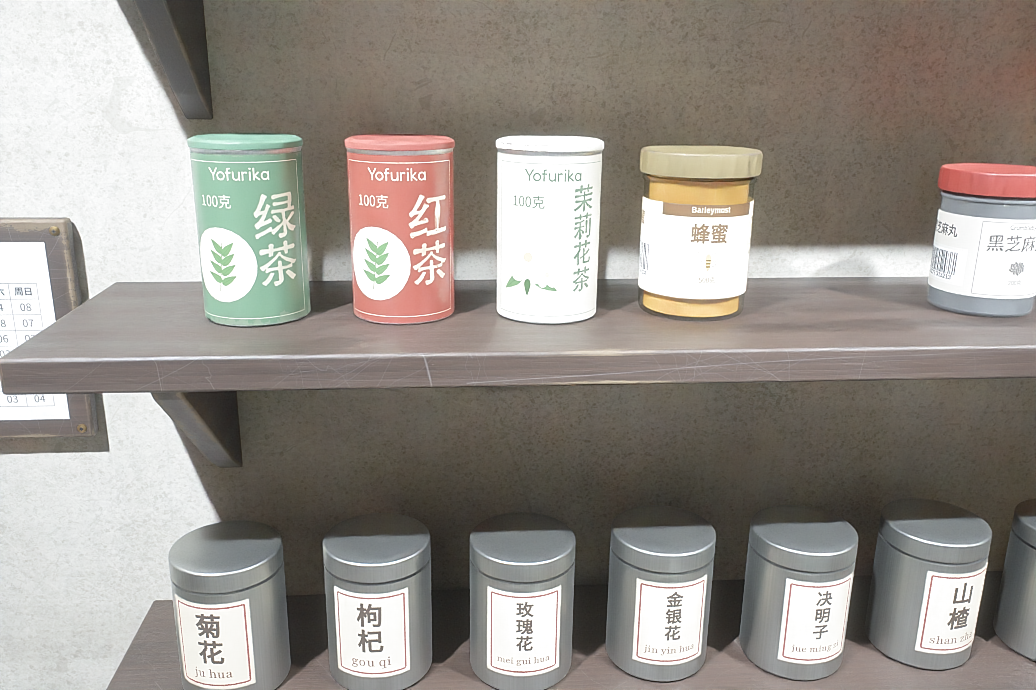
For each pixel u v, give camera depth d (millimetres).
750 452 838
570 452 823
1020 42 747
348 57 707
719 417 825
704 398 818
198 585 657
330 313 651
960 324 643
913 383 831
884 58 742
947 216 667
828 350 585
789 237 780
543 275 617
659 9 716
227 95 708
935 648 734
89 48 690
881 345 591
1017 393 843
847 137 758
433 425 804
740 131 749
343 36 702
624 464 831
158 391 556
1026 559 747
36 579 816
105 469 790
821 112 750
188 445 790
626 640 724
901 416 840
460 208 749
